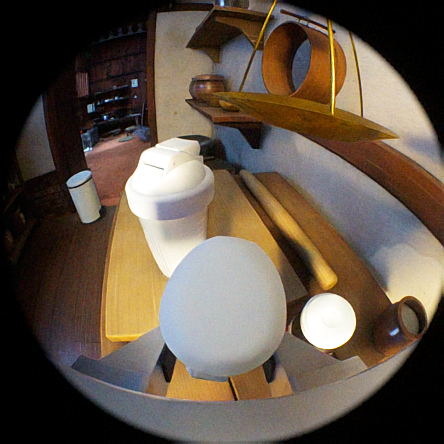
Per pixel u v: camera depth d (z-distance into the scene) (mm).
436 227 207
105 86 3681
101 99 3759
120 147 3302
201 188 215
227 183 557
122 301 268
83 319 884
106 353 222
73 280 1088
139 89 4132
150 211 202
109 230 1520
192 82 1179
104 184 2152
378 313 280
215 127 1621
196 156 235
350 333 156
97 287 1084
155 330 77
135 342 64
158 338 70
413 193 255
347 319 169
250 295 53
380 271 373
